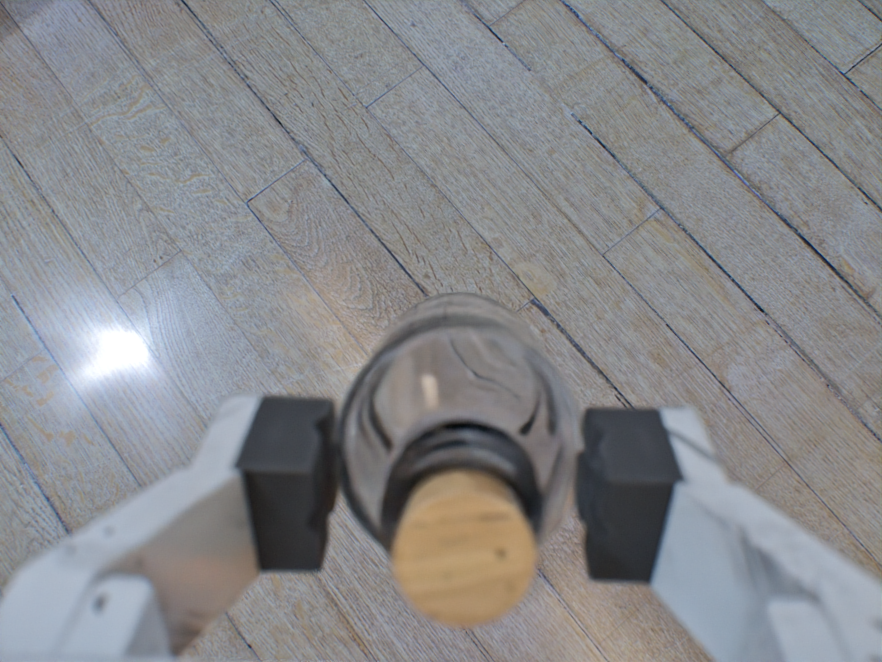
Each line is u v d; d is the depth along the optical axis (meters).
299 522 0.089
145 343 0.491
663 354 0.477
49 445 0.476
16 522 0.464
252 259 0.503
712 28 0.536
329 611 0.445
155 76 0.541
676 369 0.474
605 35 0.537
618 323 0.483
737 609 0.079
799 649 0.063
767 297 0.484
